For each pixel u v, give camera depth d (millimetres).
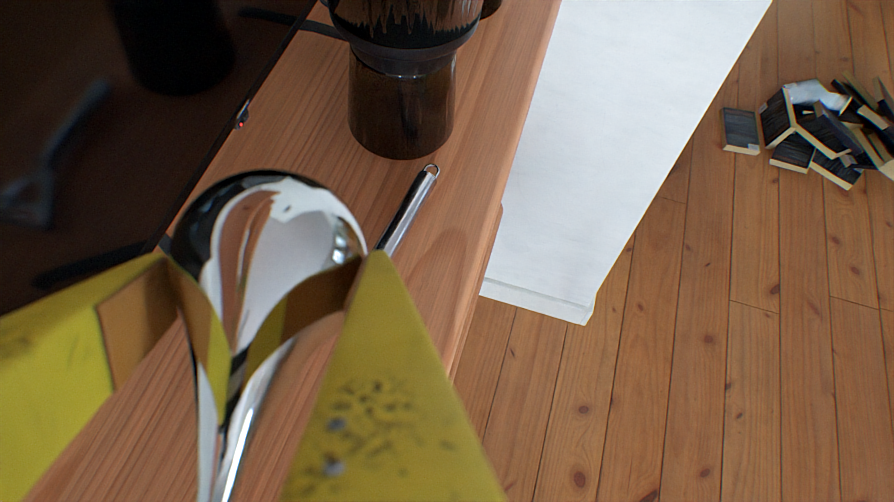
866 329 1729
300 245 139
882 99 2060
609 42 969
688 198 1929
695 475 1476
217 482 133
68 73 342
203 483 134
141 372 483
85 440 453
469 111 660
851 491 1486
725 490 1463
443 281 548
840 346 1694
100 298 128
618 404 1555
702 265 1799
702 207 1914
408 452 76
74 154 365
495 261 1559
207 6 455
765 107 2127
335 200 153
